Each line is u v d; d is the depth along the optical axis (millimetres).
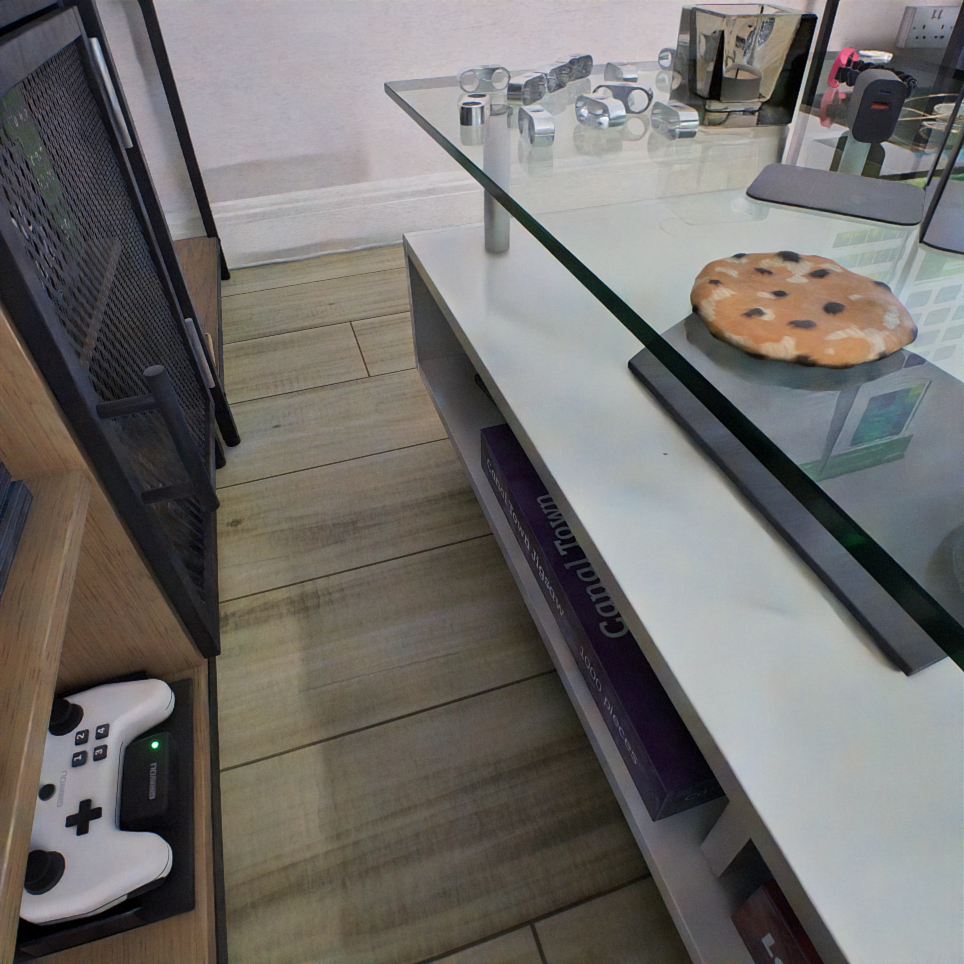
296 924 466
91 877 364
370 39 1167
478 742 570
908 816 249
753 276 258
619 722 415
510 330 542
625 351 513
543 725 580
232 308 1198
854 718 281
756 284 254
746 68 576
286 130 1221
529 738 571
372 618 671
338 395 976
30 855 361
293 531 767
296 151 1251
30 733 250
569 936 457
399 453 871
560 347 520
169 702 461
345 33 1148
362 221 1366
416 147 1317
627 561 352
